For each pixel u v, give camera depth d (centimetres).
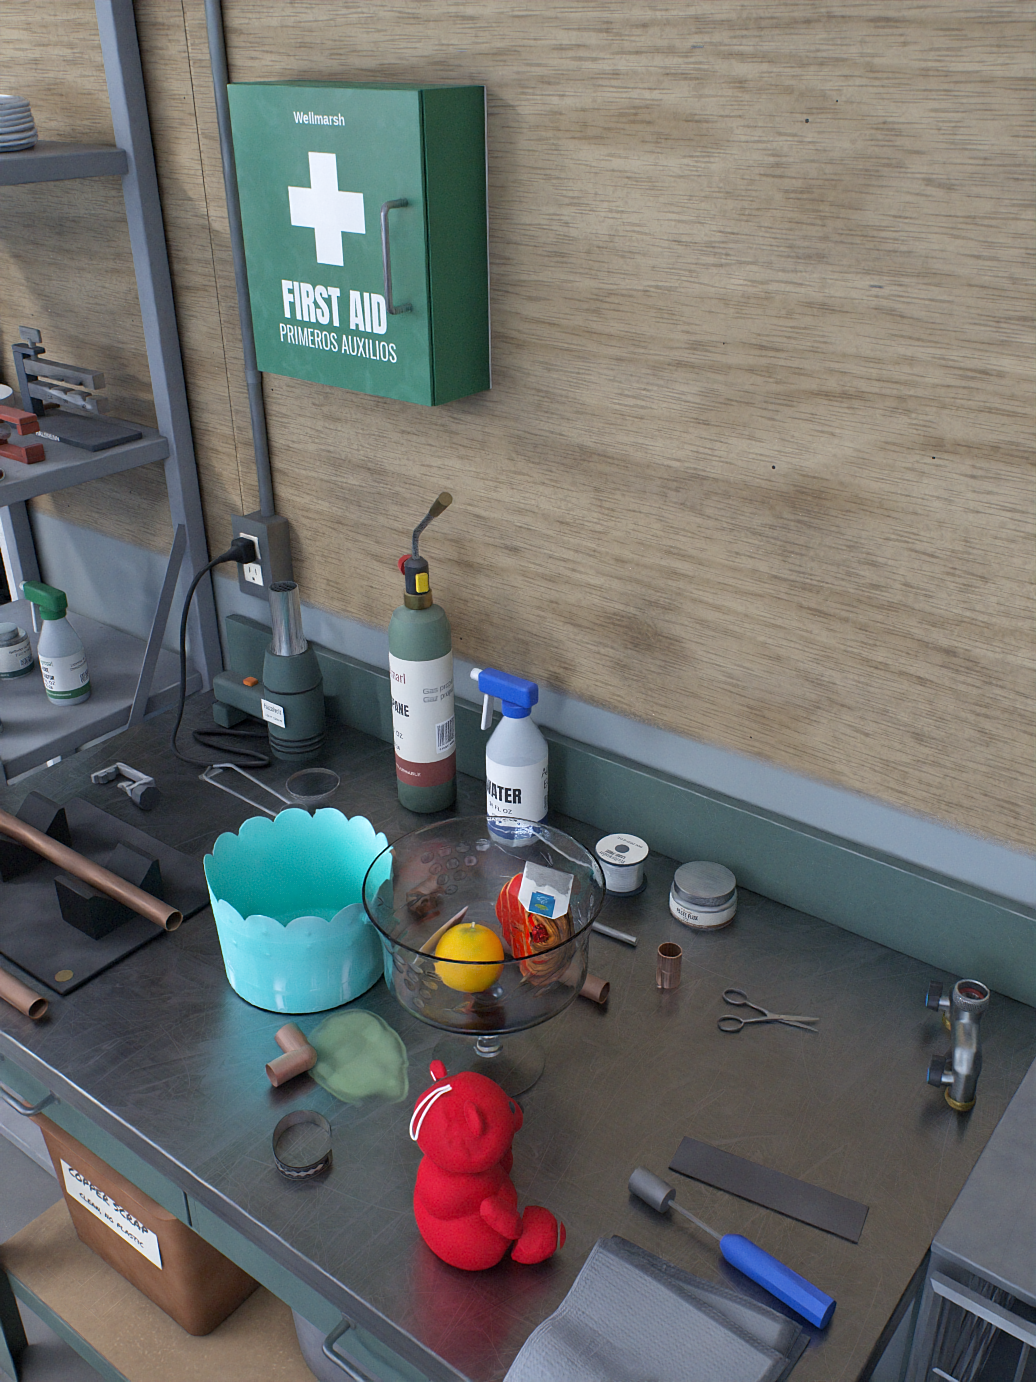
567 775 151.3
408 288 128.0
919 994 125.5
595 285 126.1
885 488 115.4
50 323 185.6
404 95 119.4
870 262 108.5
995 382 105.9
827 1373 90.6
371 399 151.3
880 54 101.8
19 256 184.0
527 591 147.5
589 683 147.0
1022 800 118.9
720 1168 106.4
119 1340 165.2
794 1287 94.3
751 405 120.5
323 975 121.3
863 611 121.5
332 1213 102.9
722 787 140.6
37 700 181.5
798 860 134.6
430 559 155.5
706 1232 101.1
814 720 129.8
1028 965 122.2
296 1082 115.6
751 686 133.0
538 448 138.4
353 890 135.7
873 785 128.4
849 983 127.0
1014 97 97.1
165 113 154.3
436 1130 92.8
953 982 127.0
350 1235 101.0
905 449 112.8
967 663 117.0
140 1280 168.8
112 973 129.1
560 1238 97.5
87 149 154.5
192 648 188.1
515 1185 105.2
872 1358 92.1
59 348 186.6
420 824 152.6
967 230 102.7
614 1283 95.2
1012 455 107.3
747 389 120.2
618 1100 113.4
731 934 133.9
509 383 137.5
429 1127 93.3
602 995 125.3
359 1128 110.7
